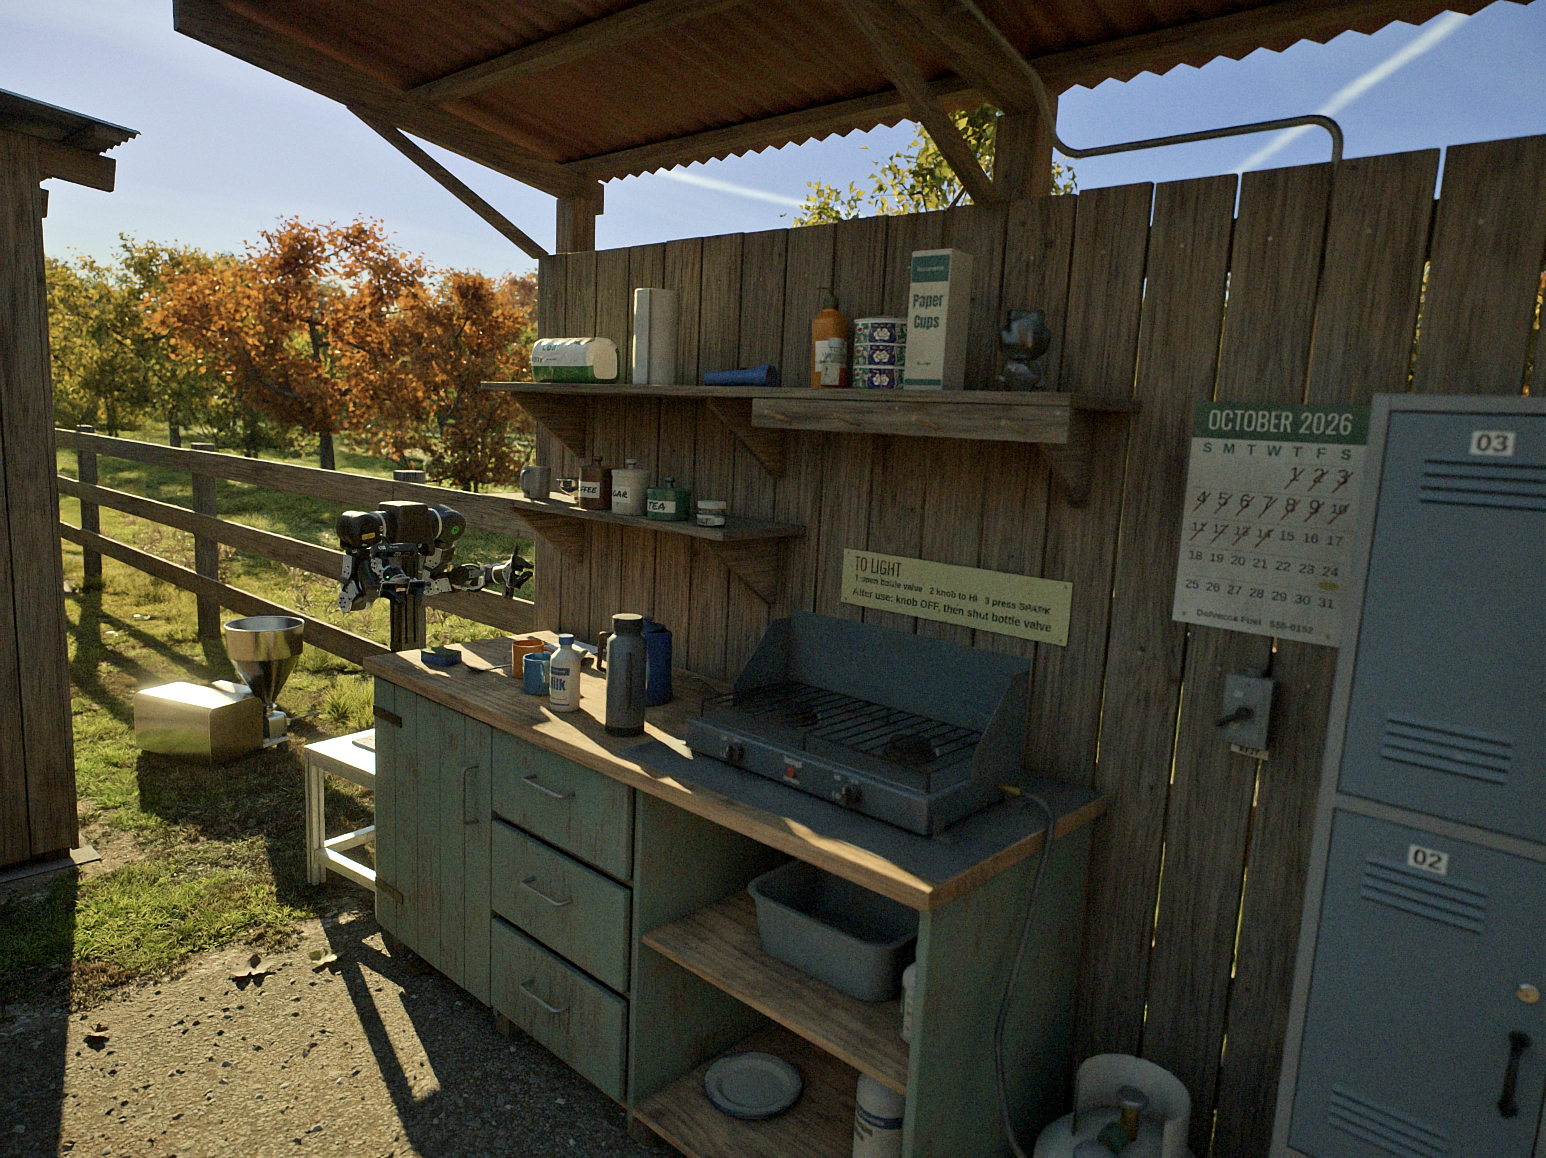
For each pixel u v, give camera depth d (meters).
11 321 3.046
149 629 6.593
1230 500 1.791
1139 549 1.913
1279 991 1.804
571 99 2.693
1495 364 1.519
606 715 2.199
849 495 2.378
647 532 2.884
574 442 3.017
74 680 5.344
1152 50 1.912
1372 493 1.274
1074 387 1.976
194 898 3.122
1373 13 1.701
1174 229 1.822
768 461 2.472
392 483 4.473
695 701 2.483
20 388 3.084
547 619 3.257
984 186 1.999
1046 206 1.986
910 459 2.251
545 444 3.188
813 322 2.269
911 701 2.092
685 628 2.807
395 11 2.336
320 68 2.529
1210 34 1.839
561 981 2.257
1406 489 1.248
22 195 3.023
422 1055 2.436
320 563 5.042
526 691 2.479
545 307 3.131
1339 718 1.320
